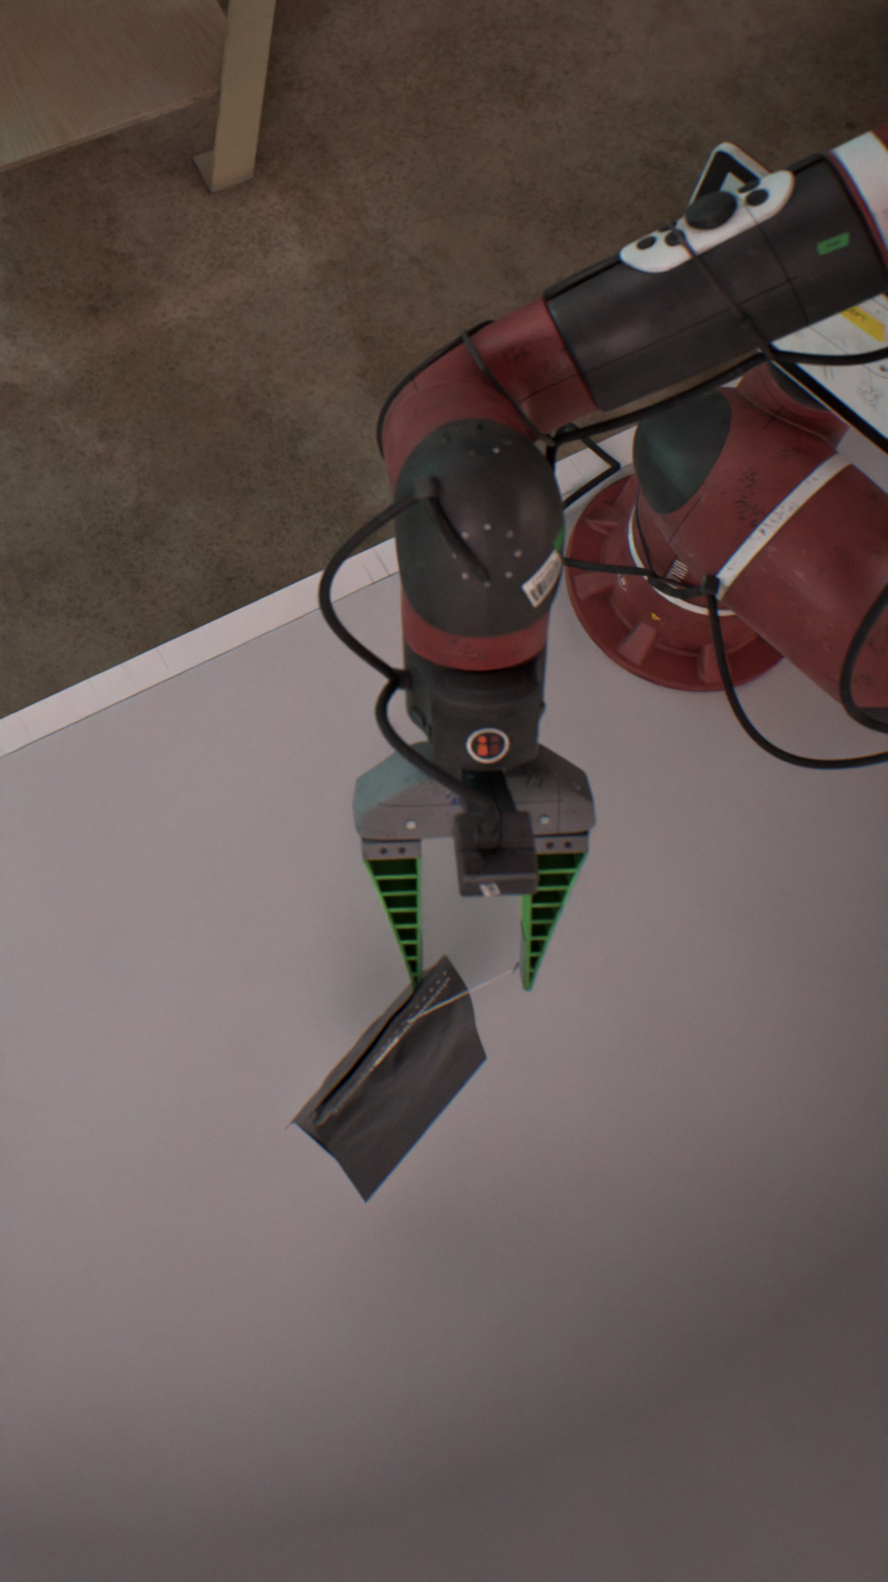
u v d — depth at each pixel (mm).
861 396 1538
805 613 1555
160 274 3114
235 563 2919
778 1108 1748
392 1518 1614
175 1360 1658
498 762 1270
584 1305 1681
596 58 3293
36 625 2875
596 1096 1750
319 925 1806
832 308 1326
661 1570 1602
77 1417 1640
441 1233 1702
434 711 1268
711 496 1579
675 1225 1708
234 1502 1616
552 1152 1730
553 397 1362
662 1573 1601
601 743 1880
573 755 1875
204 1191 1712
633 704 1896
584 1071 1758
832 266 1303
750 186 1335
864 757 1602
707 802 1859
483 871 1233
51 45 2983
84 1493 1617
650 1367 1662
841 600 1540
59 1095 1743
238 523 2945
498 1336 1670
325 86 3262
